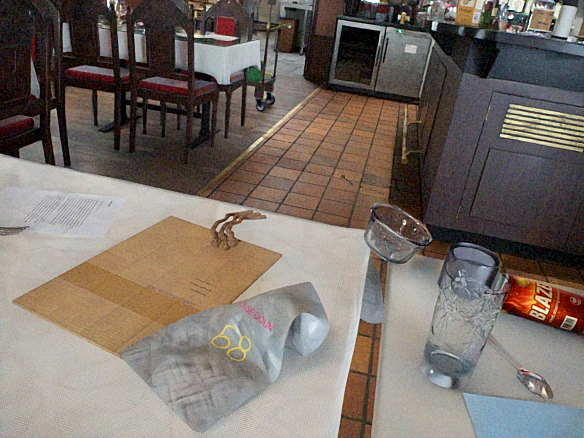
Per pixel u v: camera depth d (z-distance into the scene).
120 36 3.115
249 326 0.529
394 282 0.711
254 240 0.772
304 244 0.781
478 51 2.154
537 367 0.574
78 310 0.556
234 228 0.801
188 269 0.664
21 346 0.499
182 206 0.846
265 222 0.829
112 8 2.842
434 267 0.767
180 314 0.574
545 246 2.435
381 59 5.948
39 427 0.415
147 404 0.453
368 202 2.957
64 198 0.820
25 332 0.518
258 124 4.278
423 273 0.745
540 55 2.103
